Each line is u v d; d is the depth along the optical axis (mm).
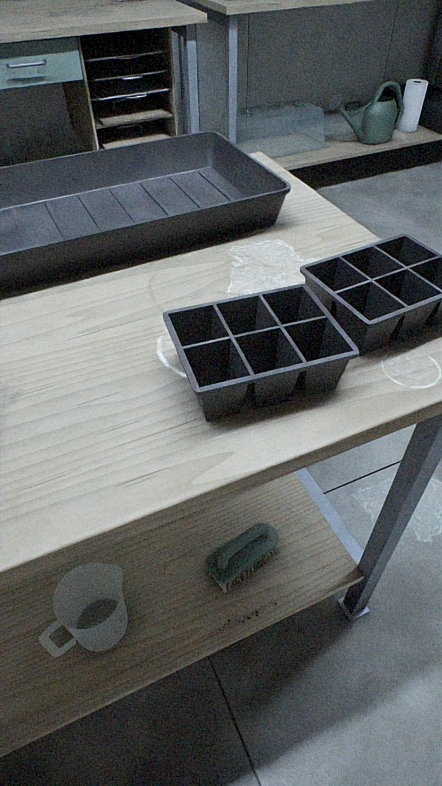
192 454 474
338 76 2903
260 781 936
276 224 791
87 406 519
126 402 522
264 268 701
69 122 2481
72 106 2245
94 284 677
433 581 1199
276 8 1929
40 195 847
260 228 781
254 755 964
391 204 2600
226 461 467
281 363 524
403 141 2680
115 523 423
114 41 2030
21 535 416
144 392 532
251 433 491
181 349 492
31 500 440
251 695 1035
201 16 1756
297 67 2771
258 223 768
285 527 1083
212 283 676
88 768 952
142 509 432
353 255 620
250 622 944
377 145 2643
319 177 2848
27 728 829
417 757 959
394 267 605
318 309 541
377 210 2555
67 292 664
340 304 546
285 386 498
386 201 2625
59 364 565
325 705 1021
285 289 562
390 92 2953
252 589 988
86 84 1876
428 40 2989
